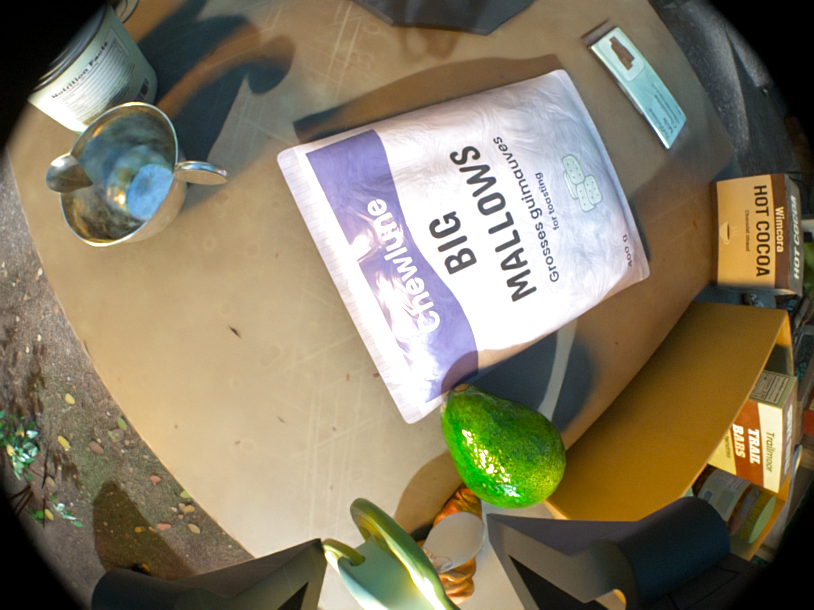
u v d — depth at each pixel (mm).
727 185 321
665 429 254
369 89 251
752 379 215
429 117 225
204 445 246
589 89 295
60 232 202
